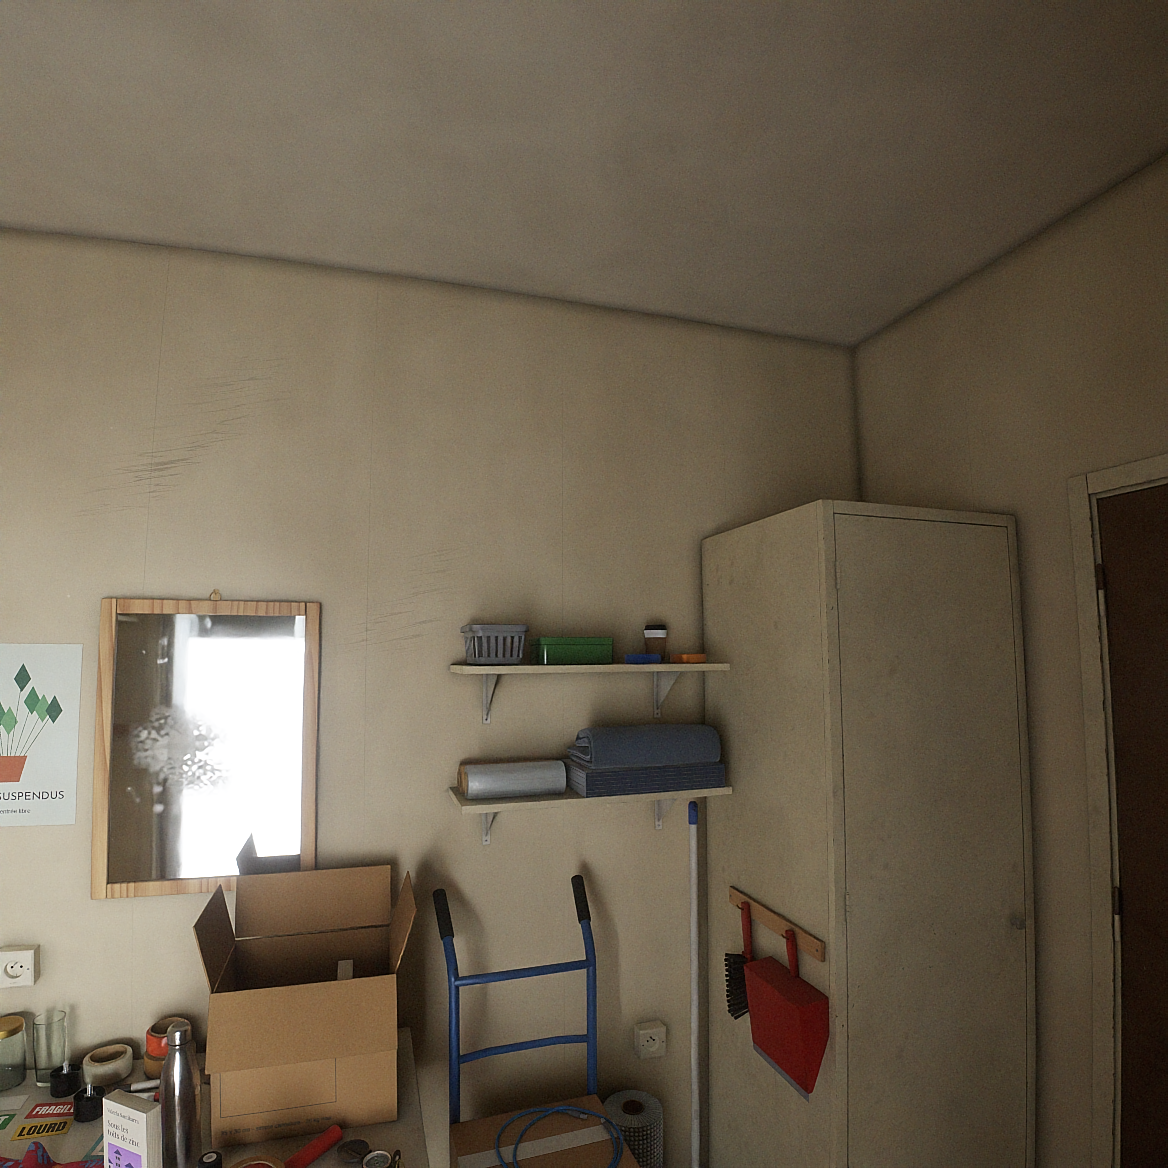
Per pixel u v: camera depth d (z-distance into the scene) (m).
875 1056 1.431
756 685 1.757
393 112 1.284
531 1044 1.563
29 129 1.270
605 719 1.935
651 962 1.908
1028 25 1.068
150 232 1.633
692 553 2.068
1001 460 1.758
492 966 1.775
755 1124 1.676
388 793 1.739
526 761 1.767
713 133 1.347
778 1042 1.497
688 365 2.127
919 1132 1.449
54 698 1.529
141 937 1.536
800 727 1.573
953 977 1.512
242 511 1.696
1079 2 1.017
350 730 1.726
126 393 1.637
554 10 1.070
